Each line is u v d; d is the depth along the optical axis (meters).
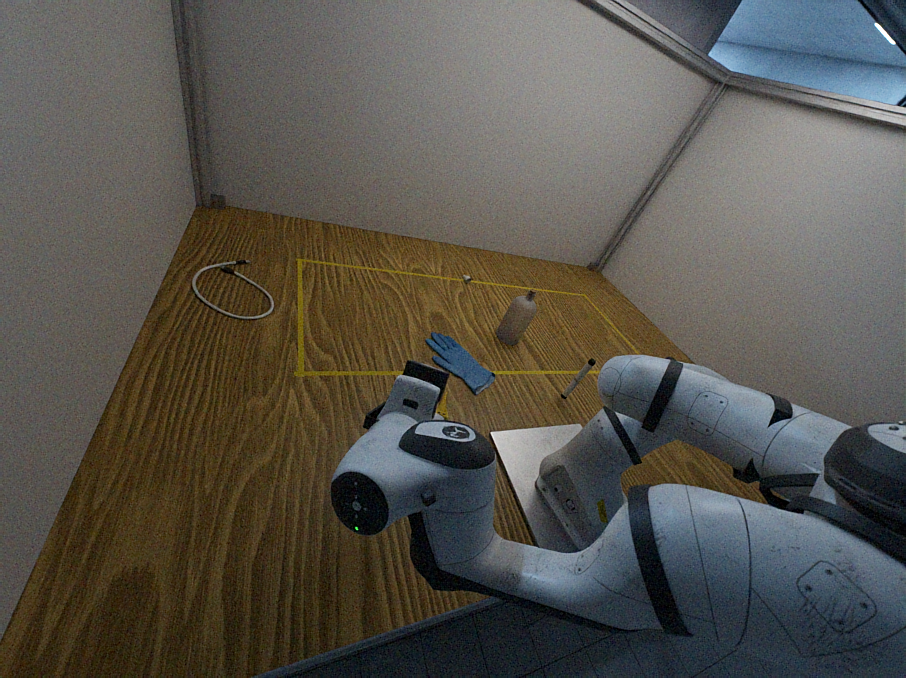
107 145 0.588
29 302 0.423
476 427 0.860
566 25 1.163
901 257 1.022
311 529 0.583
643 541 0.280
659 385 0.530
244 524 0.558
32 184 0.420
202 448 0.621
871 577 0.230
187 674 0.426
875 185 1.073
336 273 1.148
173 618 0.457
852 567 0.235
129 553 0.489
